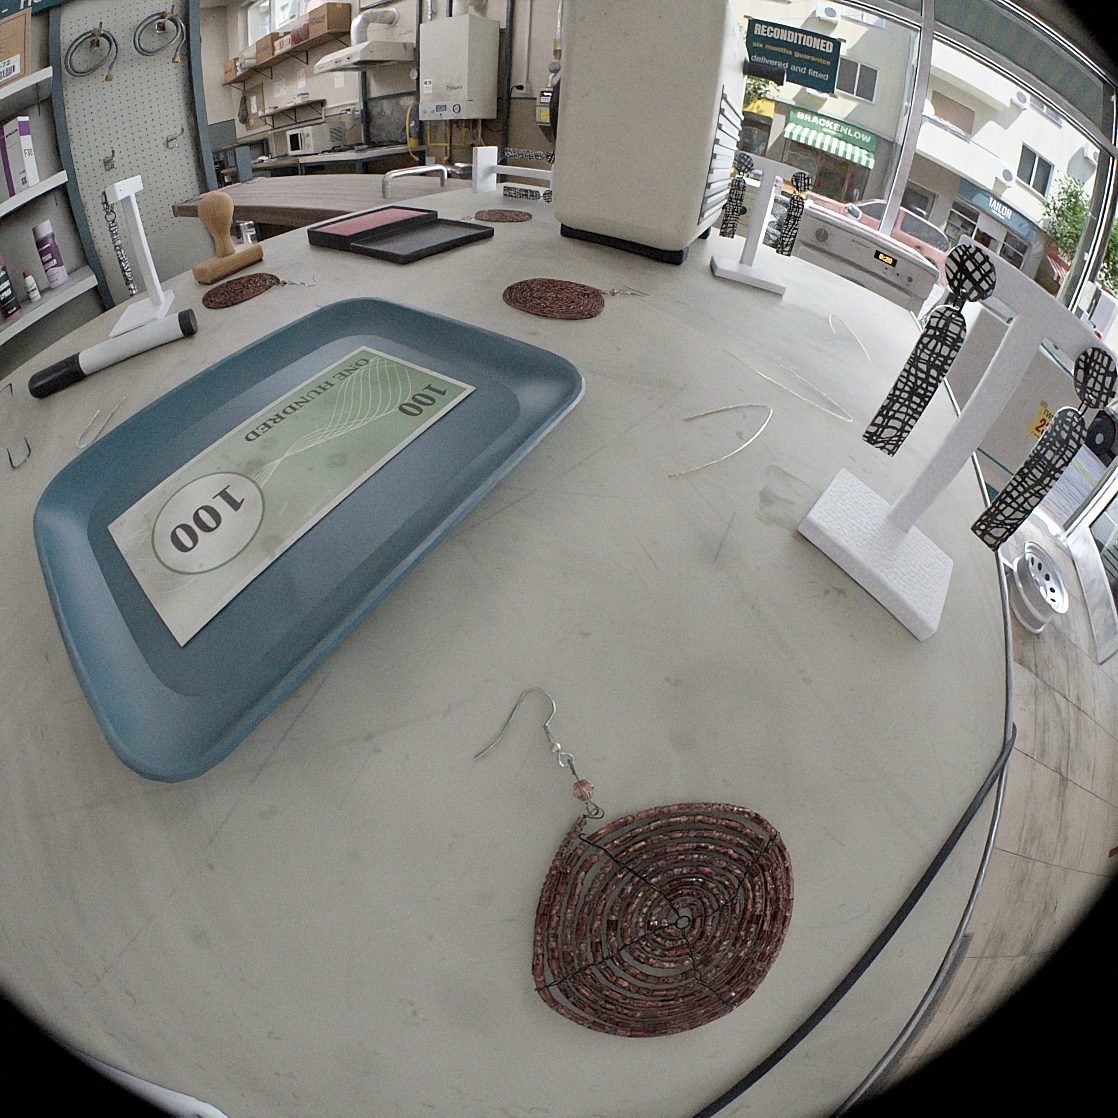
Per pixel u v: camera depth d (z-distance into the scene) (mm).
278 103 3149
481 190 513
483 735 89
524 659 103
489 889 63
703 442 165
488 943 53
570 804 77
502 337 185
